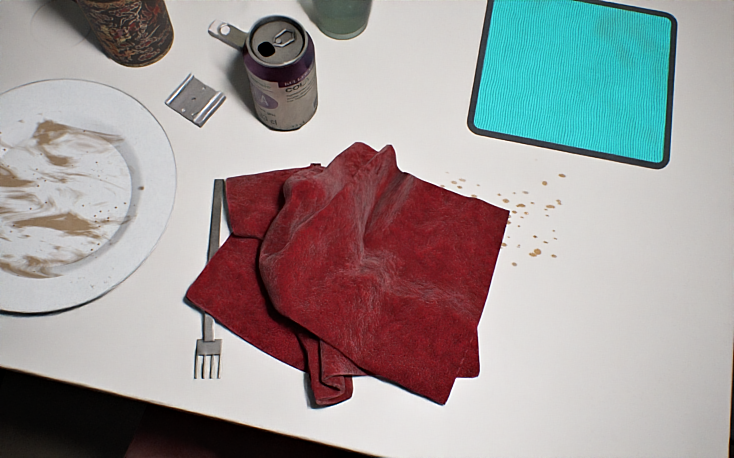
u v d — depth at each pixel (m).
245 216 0.692
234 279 0.685
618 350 0.682
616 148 0.755
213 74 0.774
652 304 0.699
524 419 0.657
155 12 0.721
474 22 0.807
